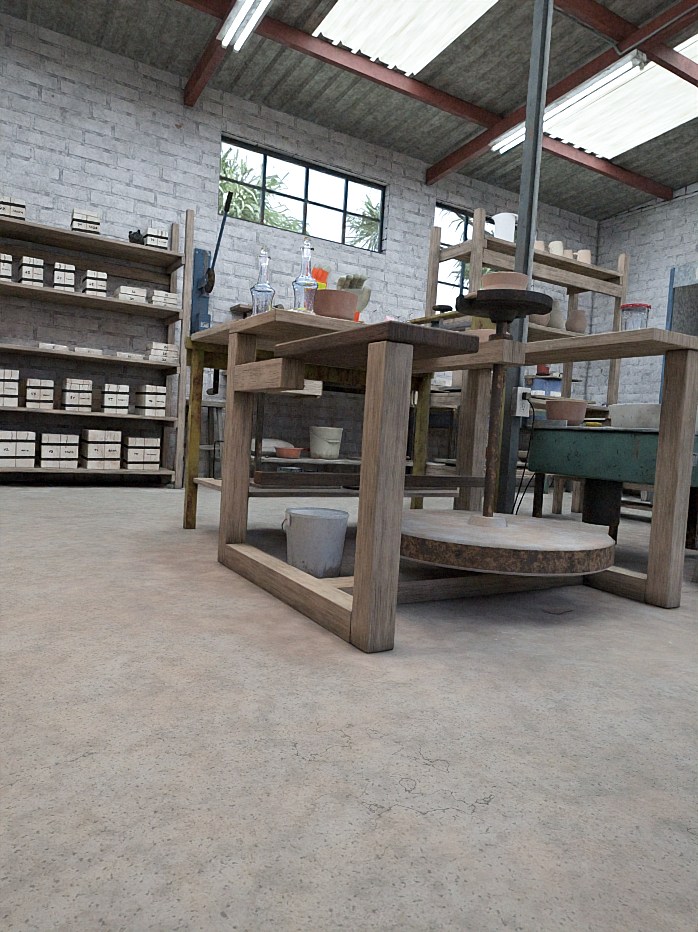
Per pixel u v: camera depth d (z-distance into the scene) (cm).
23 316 406.0
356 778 82.5
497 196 603.8
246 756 86.3
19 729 90.1
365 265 533.9
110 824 70.3
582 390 685.3
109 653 120.9
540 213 634.0
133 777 79.7
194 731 92.4
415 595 170.9
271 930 57.0
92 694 102.7
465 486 239.2
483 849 69.9
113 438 405.6
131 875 62.8
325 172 517.0
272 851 67.4
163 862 64.8
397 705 105.4
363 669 120.5
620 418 245.3
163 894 60.5
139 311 424.7
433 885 63.9
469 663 127.3
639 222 638.6
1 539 222.4
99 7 388.1
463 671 122.7
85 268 419.9
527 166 256.8
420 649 133.8
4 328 401.1
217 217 466.3
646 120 496.1
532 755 91.5
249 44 417.4
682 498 181.7
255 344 202.3
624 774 87.9
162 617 144.9
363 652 129.8
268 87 462.7
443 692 112.0
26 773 79.3
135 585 171.4
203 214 460.5
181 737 90.4
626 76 395.0
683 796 83.4
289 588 160.4
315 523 186.1
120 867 63.8
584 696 114.3
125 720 94.5
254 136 476.2
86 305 414.9
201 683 109.5
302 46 403.2
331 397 526.2
